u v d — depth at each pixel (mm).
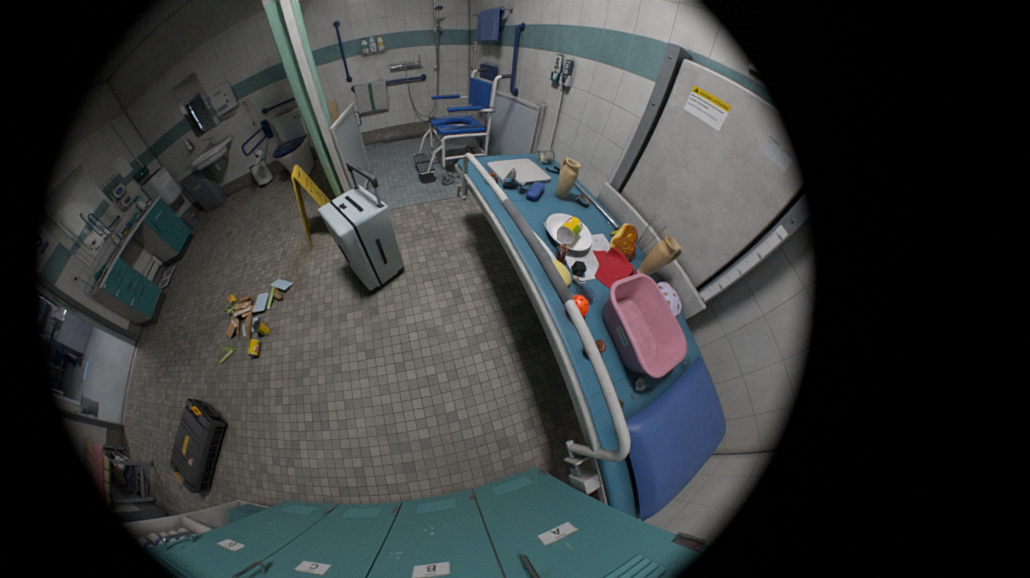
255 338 1215
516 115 1485
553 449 774
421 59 1831
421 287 1346
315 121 1137
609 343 537
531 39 947
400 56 1762
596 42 554
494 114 1738
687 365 425
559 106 1074
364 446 868
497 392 975
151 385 948
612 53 518
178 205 2034
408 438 887
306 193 2113
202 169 1902
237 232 1912
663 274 625
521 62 1182
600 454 321
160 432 739
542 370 1005
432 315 1239
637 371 441
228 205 2339
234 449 797
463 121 1707
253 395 1001
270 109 1803
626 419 402
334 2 1061
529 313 1191
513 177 908
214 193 2209
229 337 1204
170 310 1404
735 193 252
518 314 1195
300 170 1265
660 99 392
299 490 714
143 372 1006
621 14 325
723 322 394
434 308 1262
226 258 1699
